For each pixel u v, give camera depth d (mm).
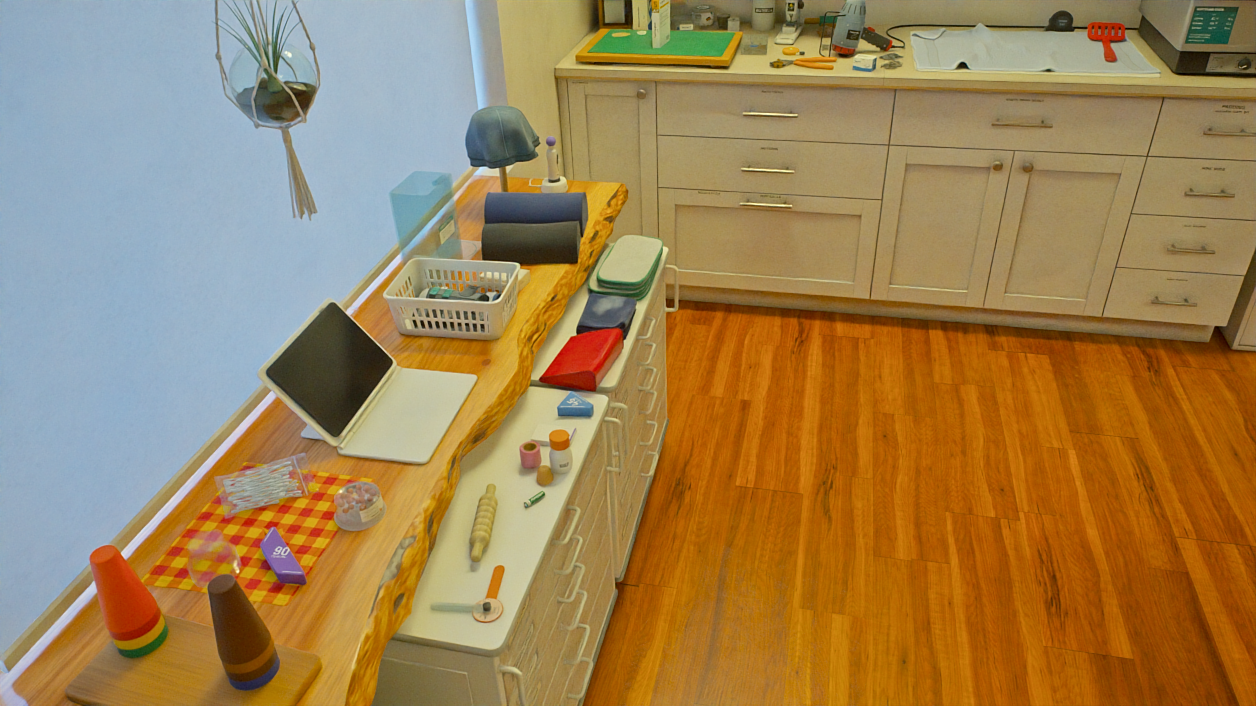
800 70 2920
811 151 3042
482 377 1823
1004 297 3164
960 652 2135
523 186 2632
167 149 1454
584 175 3273
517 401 1827
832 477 2662
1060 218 2983
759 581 2339
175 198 1482
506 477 1704
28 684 1244
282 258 1788
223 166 1590
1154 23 2910
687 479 2678
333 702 1202
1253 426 2785
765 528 2498
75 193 1285
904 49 3077
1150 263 2988
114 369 1387
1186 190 2842
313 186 1871
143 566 1422
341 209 1986
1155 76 2724
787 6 3224
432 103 2379
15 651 1250
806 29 3342
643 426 2399
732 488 2638
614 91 3083
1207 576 2299
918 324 3344
